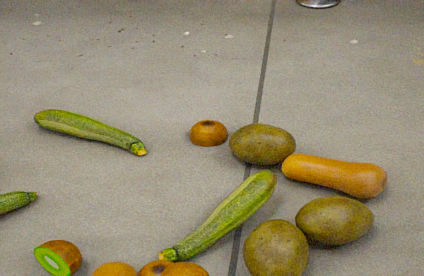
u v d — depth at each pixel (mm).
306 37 1222
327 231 716
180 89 1077
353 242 765
